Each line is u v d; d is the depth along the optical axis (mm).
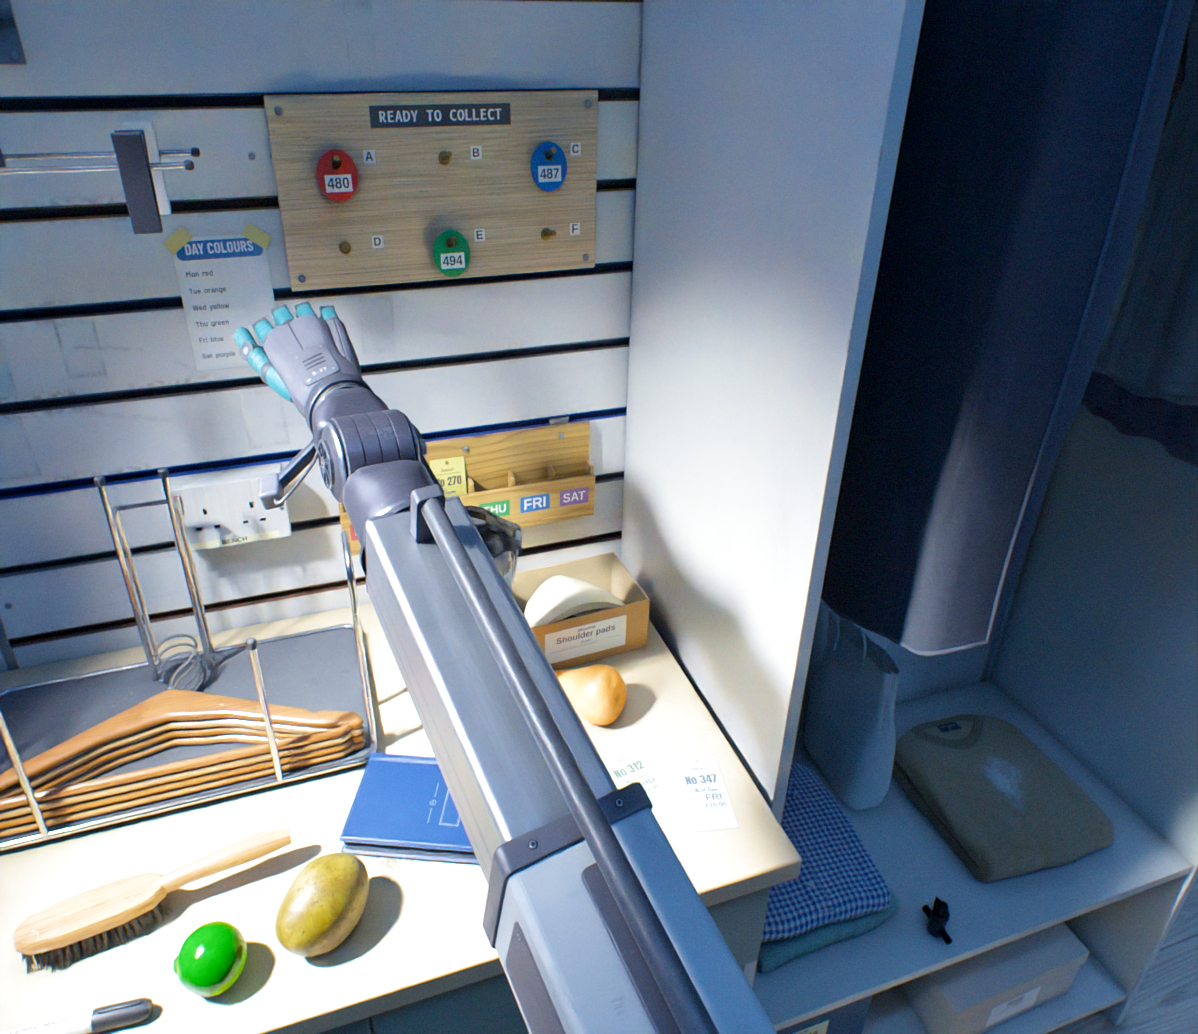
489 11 954
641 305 1132
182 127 908
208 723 965
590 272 1137
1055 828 1429
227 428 1067
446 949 782
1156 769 1484
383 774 930
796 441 807
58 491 1033
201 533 1078
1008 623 1771
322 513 1161
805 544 816
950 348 789
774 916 1260
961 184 745
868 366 903
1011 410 739
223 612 1178
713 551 1019
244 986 750
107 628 1136
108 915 767
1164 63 626
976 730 1622
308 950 746
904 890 1394
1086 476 1540
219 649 1124
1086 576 1569
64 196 901
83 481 1052
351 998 742
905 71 616
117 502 1063
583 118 1026
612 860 410
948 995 1476
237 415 1063
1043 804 1472
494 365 1146
